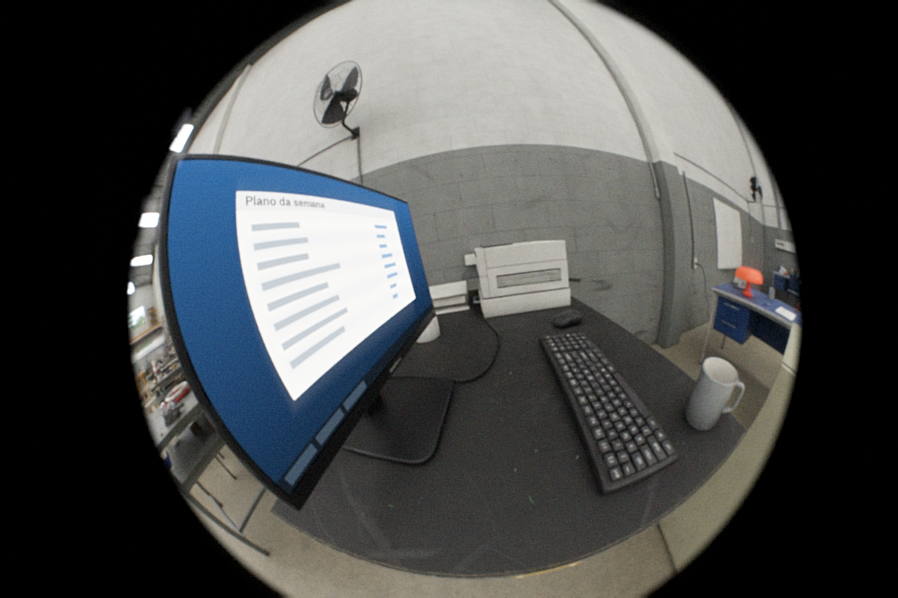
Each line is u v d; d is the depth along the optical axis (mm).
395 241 398
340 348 214
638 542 244
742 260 1150
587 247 1393
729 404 506
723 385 111
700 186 1010
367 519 156
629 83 649
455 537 140
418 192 1315
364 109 1049
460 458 261
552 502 164
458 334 713
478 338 658
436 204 1342
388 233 372
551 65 826
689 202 1108
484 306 809
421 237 1415
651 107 713
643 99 697
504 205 1333
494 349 573
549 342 501
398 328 361
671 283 1319
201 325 58
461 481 221
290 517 117
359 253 277
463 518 165
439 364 543
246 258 102
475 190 1306
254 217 105
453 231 1400
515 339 608
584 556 80
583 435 235
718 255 1228
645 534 261
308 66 651
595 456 191
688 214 1171
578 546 94
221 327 76
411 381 461
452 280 1504
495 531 143
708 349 1128
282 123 963
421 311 479
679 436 158
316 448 137
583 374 360
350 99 791
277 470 85
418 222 1383
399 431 312
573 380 346
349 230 255
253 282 111
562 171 1223
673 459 126
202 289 60
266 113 834
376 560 98
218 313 75
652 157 1022
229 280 86
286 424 116
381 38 648
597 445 206
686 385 234
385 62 839
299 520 119
